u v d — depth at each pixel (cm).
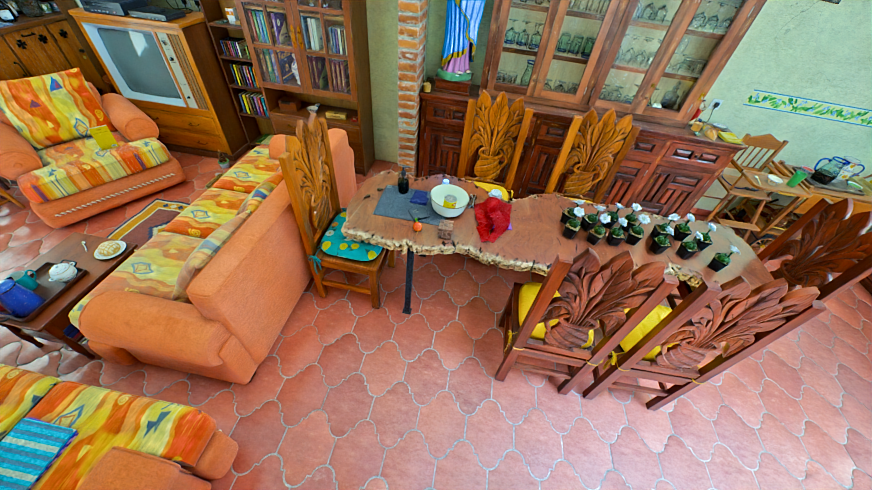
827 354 242.0
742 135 291.8
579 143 234.4
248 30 260.0
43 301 166.8
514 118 229.5
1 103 234.6
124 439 127.2
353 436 176.7
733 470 181.1
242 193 239.5
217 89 305.3
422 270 263.7
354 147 326.4
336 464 167.0
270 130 367.8
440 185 194.6
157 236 203.5
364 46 279.5
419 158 318.5
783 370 229.1
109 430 128.6
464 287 255.5
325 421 180.5
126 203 286.1
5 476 113.2
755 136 275.4
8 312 162.4
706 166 277.4
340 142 246.9
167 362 178.2
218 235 167.7
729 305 126.4
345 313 229.6
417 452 174.2
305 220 185.3
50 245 246.3
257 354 185.0
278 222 182.1
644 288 126.2
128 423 131.2
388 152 364.6
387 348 214.2
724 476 178.7
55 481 116.0
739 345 143.6
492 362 214.1
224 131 323.8
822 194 266.5
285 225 189.8
